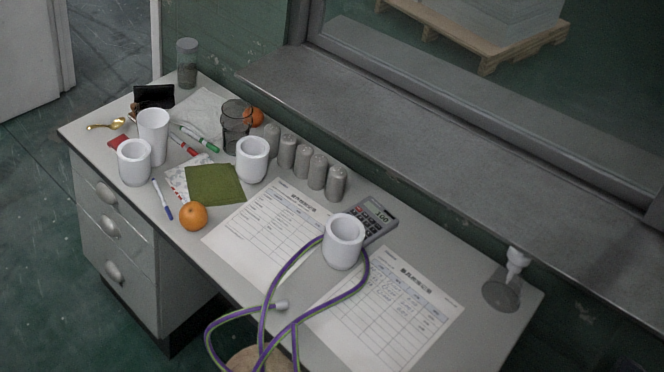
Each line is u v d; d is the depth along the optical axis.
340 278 1.285
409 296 1.249
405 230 1.404
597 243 1.063
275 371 1.390
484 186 1.180
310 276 1.288
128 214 1.568
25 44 2.748
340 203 1.473
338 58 1.580
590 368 1.256
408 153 1.260
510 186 1.182
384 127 1.334
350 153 1.578
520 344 1.374
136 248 1.609
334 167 1.453
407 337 1.170
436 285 1.275
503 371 1.441
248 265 1.308
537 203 1.143
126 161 1.450
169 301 1.683
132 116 1.730
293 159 1.565
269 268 1.303
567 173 1.217
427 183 1.184
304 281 1.277
